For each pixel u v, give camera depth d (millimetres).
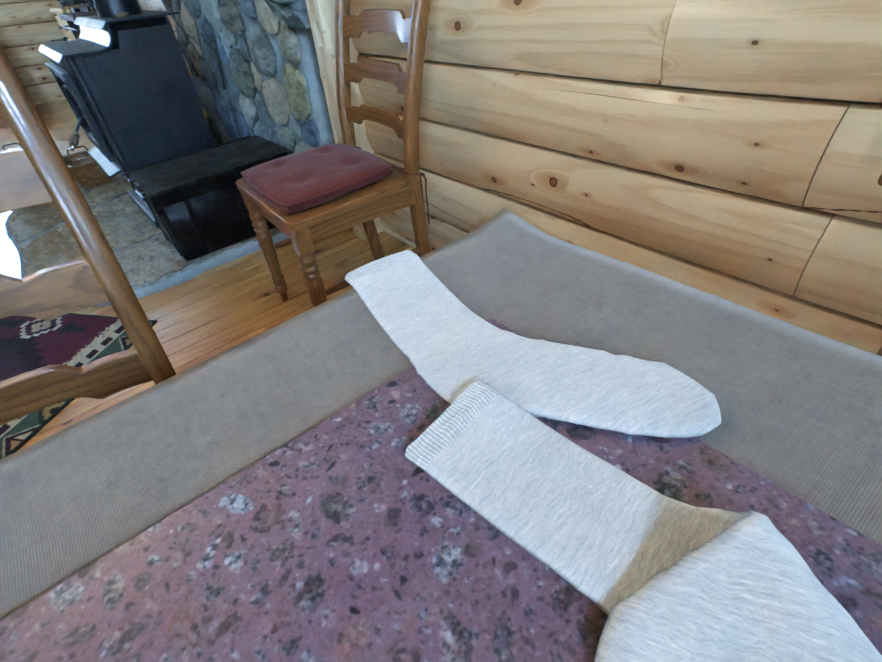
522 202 1440
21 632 221
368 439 288
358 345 361
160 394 329
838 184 825
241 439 301
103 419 314
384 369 340
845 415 270
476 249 445
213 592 225
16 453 297
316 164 1408
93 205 2694
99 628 218
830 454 254
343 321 380
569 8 1049
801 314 969
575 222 1328
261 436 302
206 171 1974
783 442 262
